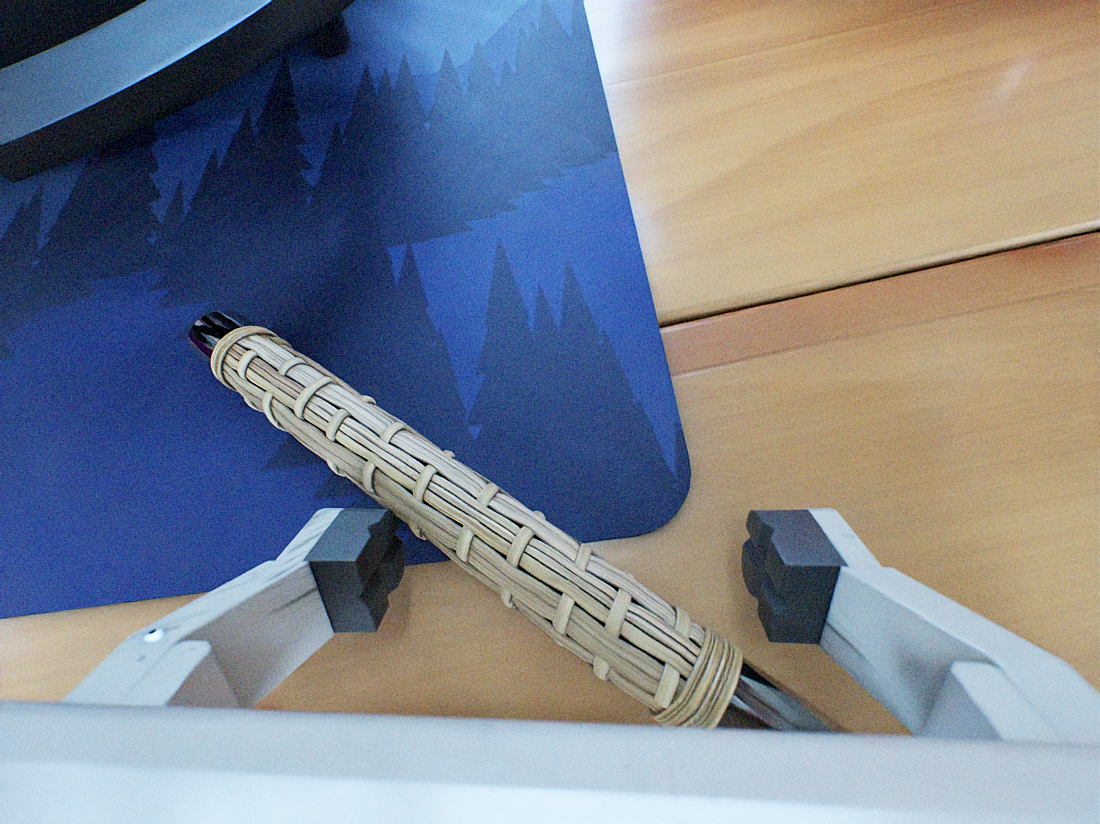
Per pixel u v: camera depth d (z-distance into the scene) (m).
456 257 0.136
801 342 0.119
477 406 0.119
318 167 0.153
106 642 0.109
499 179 0.144
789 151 0.140
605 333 0.123
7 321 0.143
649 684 0.074
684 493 0.107
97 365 0.134
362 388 0.124
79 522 0.118
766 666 0.096
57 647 0.110
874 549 0.101
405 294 0.133
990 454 0.106
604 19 0.168
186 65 0.099
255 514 0.115
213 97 0.170
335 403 0.101
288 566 0.078
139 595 0.110
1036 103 0.138
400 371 0.125
